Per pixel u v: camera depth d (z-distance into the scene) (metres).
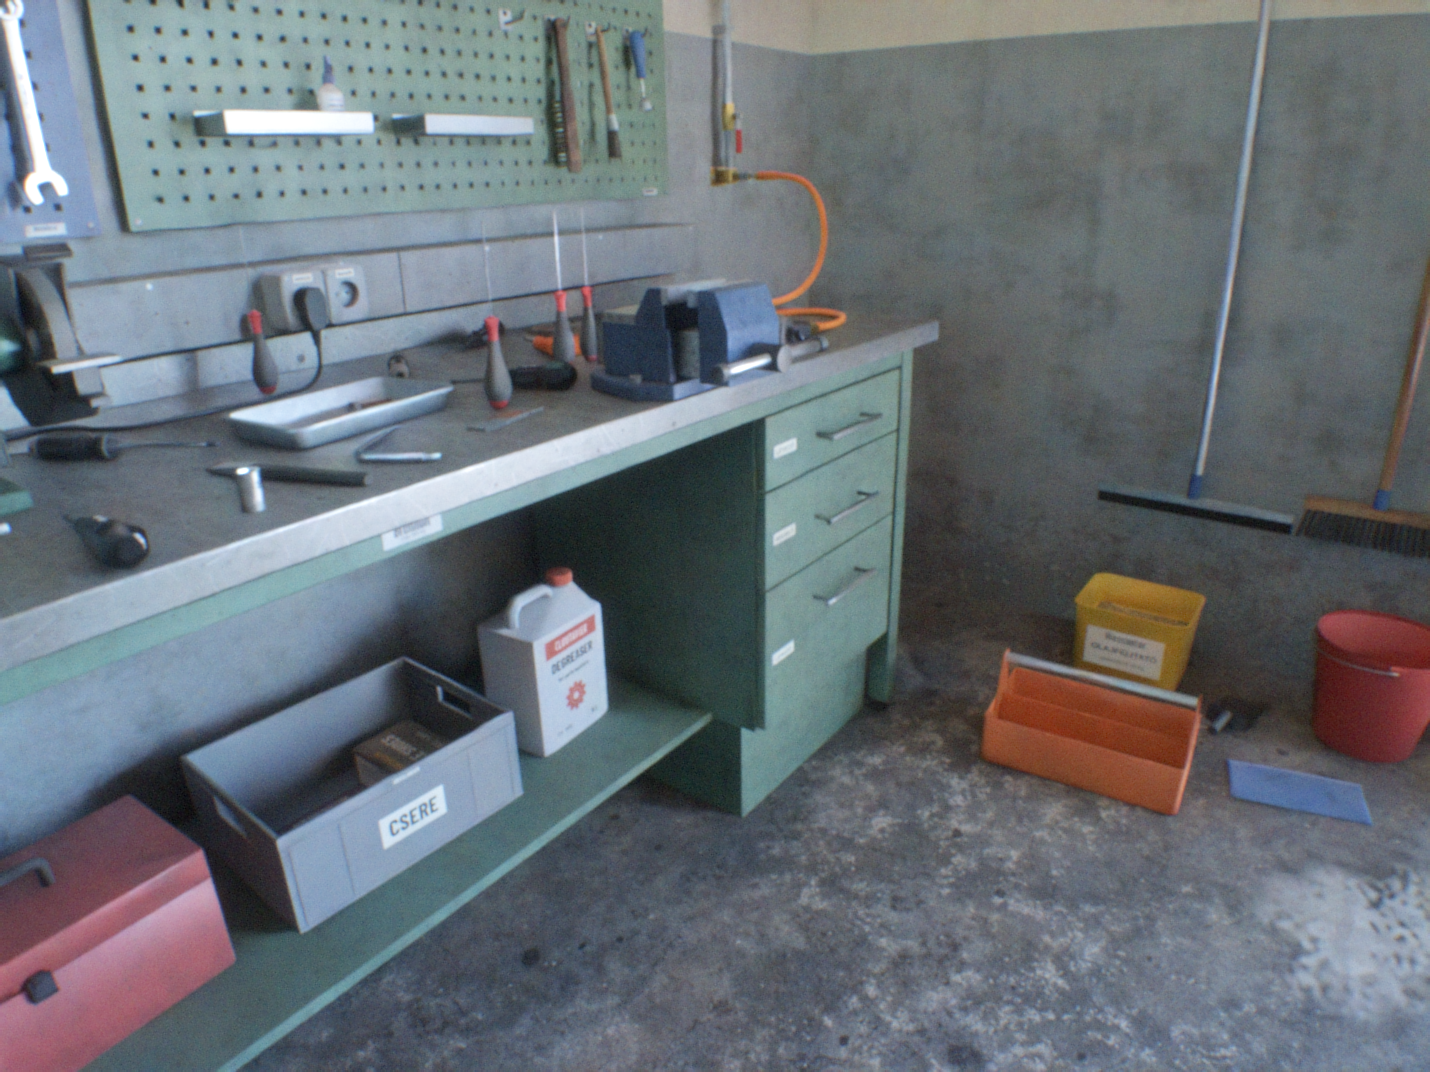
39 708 1.301
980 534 2.663
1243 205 1.976
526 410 1.185
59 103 1.154
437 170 1.641
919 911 1.572
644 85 2.013
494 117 1.606
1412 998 1.342
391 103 1.541
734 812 1.820
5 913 1.020
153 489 0.929
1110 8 2.061
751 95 2.356
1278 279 2.025
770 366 1.169
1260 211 2.007
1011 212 2.340
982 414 2.552
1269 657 2.276
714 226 2.343
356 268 1.388
